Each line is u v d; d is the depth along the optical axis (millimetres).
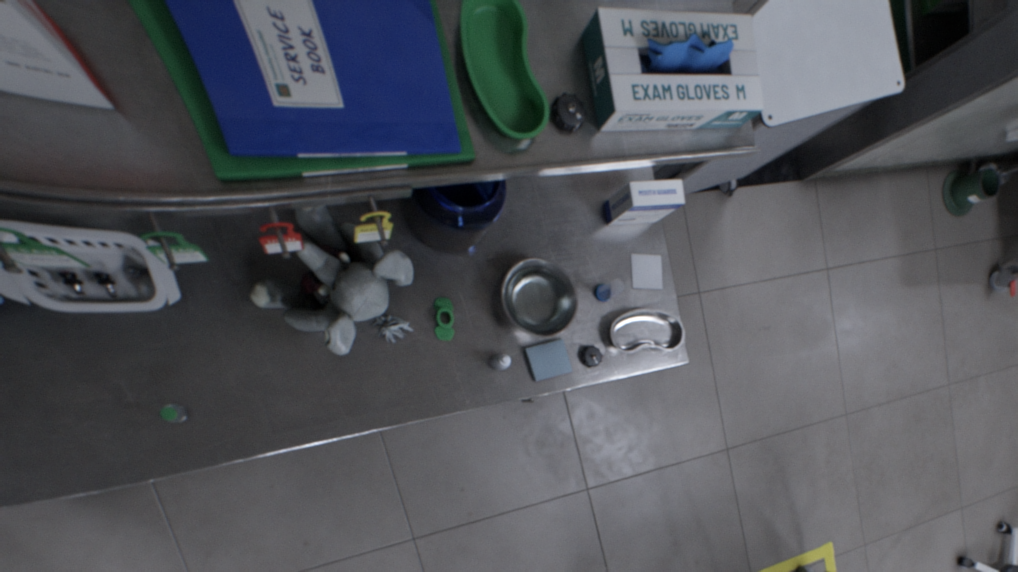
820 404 2776
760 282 2577
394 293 1280
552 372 1412
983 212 3020
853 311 2784
